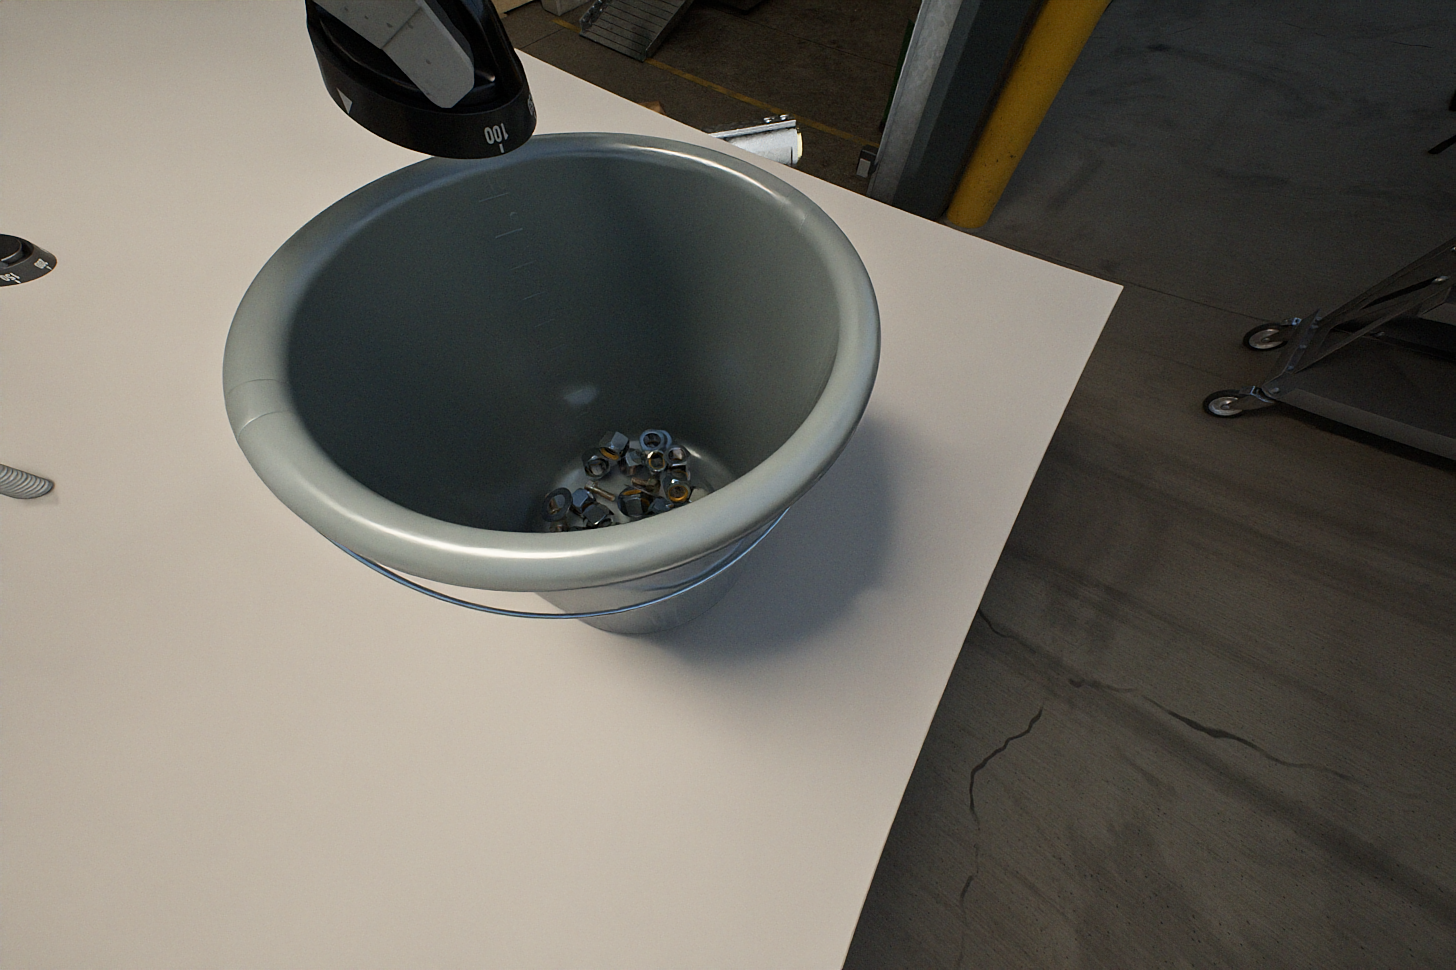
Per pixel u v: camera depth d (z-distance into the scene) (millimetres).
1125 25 2942
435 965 318
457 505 317
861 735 381
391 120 179
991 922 957
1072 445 1513
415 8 150
